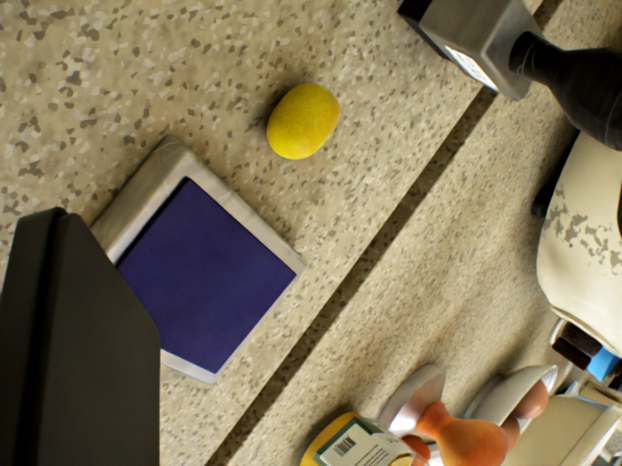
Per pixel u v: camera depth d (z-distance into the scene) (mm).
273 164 234
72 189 179
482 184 366
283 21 201
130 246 189
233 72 198
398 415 439
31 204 172
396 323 382
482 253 421
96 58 163
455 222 366
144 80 177
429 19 224
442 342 456
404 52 252
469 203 367
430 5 225
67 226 80
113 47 165
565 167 404
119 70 170
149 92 181
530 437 715
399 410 438
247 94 207
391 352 400
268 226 231
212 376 255
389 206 306
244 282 235
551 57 217
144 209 186
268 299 251
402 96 267
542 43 220
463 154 331
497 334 545
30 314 71
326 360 344
